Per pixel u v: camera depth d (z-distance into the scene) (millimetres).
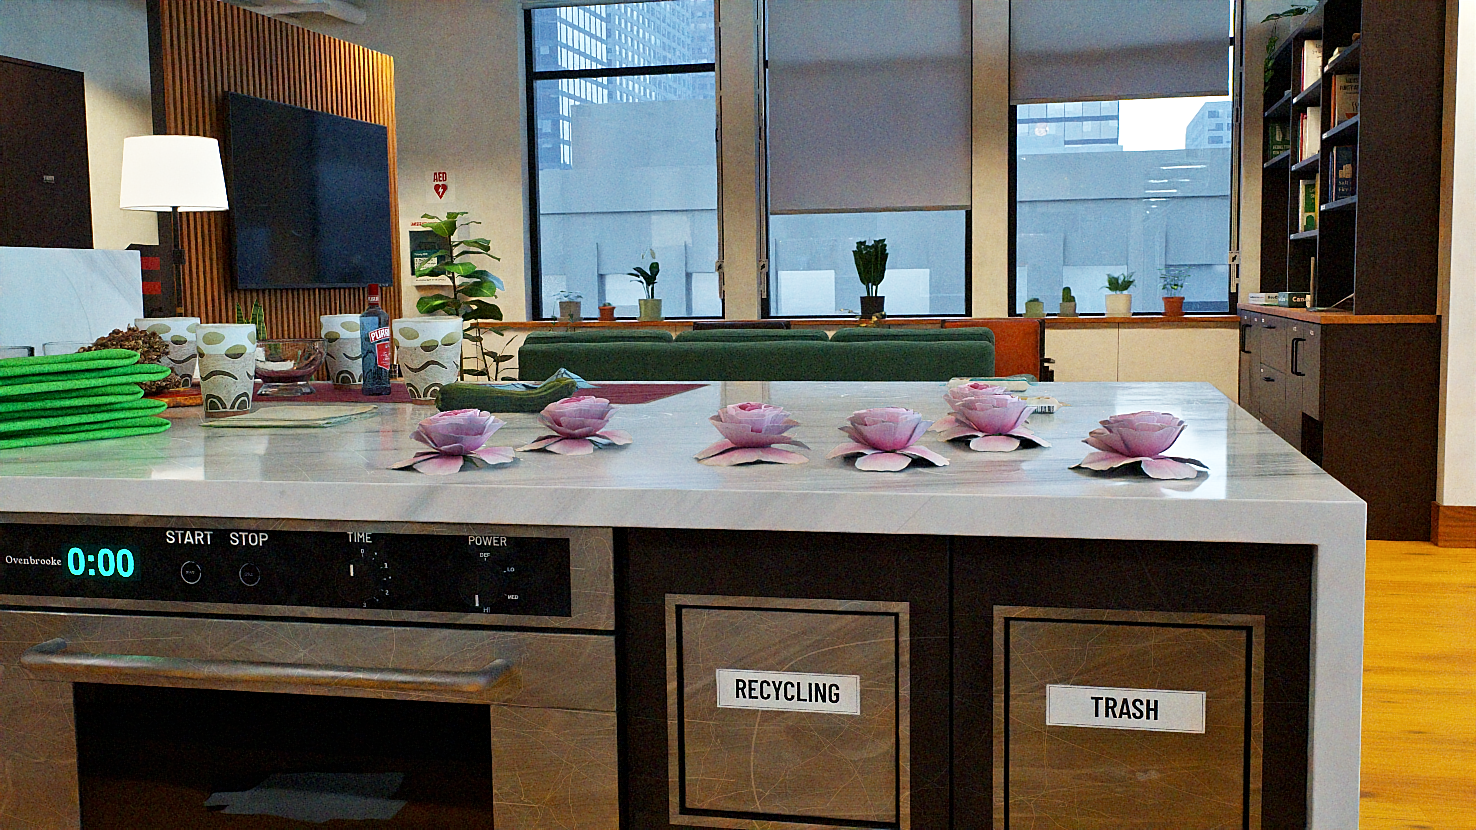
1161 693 1021
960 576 1041
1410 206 5290
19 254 2133
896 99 8490
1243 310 7821
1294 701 996
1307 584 987
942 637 1048
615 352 5297
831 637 1072
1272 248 8007
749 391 1991
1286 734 1000
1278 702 999
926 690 1054
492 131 9009
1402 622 4148
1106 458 1109
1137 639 1021
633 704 1107
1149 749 1027
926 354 5042
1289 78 7905
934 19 8397
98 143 8185
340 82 7224
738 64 8620
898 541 1048
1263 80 7969
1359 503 954
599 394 1964
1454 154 5149
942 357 5029
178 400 1859
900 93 8481
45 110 6901
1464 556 5095
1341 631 964
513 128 8976
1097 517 993
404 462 1196
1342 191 5955
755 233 8693
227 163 6124
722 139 8684
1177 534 982
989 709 1045
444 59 9036
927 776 1060
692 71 8813
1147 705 1024
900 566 1050
